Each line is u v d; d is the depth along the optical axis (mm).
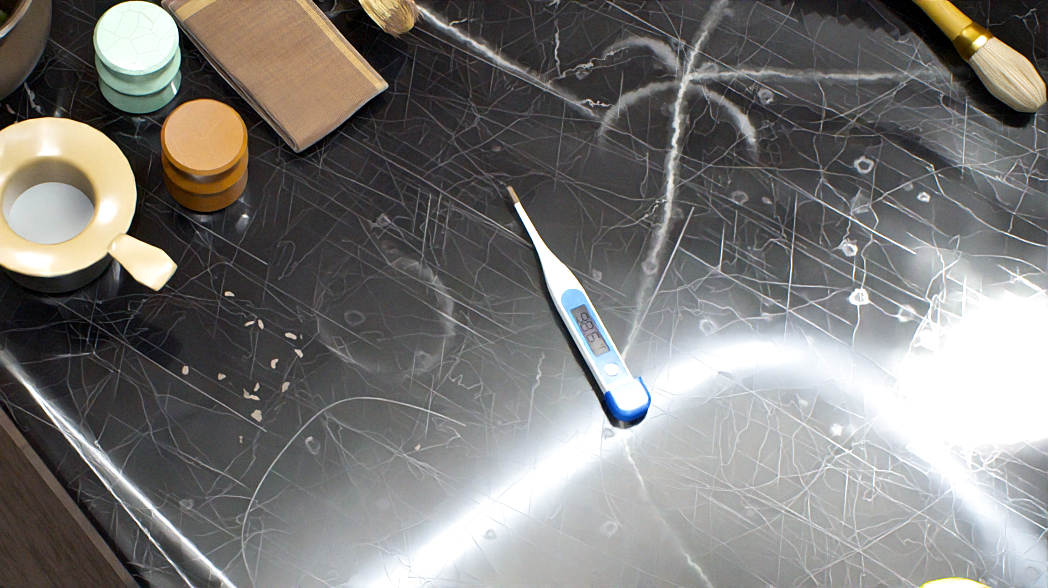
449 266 1232
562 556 1180
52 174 1209
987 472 1206
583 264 1236
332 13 1282
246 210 1238
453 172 1252
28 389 1197
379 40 1277
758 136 1268
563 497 1191
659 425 1207
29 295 1215
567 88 1272
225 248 1230
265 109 1244
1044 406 1221
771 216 1251
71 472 1183
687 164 1260
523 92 1270
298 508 1182
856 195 1258
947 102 1281
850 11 1298
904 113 1277
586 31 1285
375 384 1207
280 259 1229
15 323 1209
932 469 1205
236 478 1186
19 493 1554
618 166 1257
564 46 1281
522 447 1199
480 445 1198
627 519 1188
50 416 1193
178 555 1170
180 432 1193
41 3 1211
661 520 1189
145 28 1226
